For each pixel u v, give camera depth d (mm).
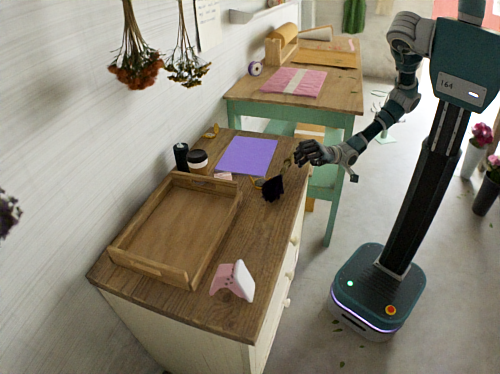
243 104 1348
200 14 976
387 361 1144
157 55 563
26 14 394
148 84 585
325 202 2045
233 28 1293
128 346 894
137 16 686
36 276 525
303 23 3679
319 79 1427
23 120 454
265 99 1264
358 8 3634
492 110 3337
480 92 568
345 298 1209
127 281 661
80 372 660
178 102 983
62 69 514
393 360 1143
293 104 1233
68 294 621
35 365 506
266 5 1680
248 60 1572
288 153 1064
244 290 579
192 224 797
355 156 978
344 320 1289
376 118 977
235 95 1314
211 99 1226
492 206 1874
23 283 490
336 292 1257
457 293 1365
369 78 4125
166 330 728
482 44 509
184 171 981
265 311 602
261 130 2089
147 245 741
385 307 1140
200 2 955
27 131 468
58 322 588
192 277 629
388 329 1109
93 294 712
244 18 1207
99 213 707
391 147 2580
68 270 618
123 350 866
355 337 1268
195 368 922
